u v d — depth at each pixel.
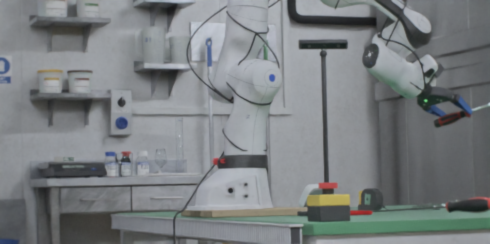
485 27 5.999
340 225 2.416
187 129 6.882
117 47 6.768
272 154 7.052
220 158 3.209
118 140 6.739
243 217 3.023
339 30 7.249
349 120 7.236
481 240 2.529
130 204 6.262
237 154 3.187
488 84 6.016
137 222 3.593
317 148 7.153
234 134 3.192
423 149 6.635
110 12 6.766
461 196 6.259
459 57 6.276
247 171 3.177
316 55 7.187
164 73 6.854
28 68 6.587
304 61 7.158
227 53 3.243
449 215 2.762
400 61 3.343
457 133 6.296
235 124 3.191
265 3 3.243
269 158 6.954
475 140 6.131
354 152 7.235
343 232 2.417
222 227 2.840
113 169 6.561
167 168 6.786
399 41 3.356
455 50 6.271
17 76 6.564
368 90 7.292
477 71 6.070
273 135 7.062
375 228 2.440
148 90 6.816
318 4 7.211
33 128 6.578
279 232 2.488
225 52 3.244
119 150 6.737
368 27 7.317
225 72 3.230
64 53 6.662
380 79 3.357
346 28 7.266
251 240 2.650
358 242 2.437
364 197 3.507
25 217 6.494
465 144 6.222
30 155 6.563
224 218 2.961
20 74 6.570
